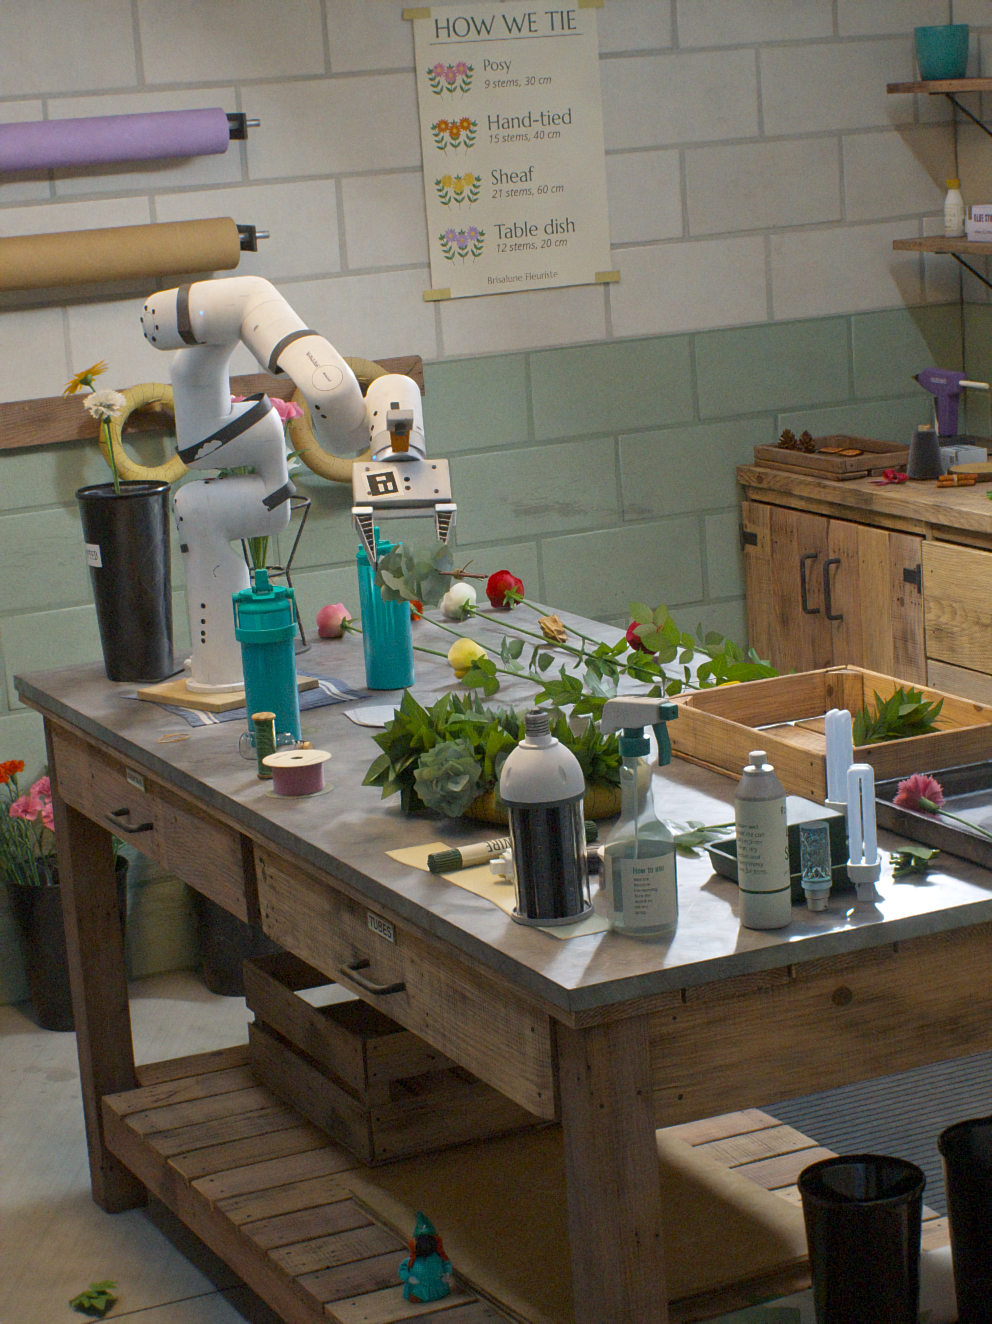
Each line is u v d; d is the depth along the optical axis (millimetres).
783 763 3639
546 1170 4276
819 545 6239
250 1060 4903
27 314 5796
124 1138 4724
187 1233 4763
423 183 6111
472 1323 3828
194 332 4178
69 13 5738
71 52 5752
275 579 6109
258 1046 4773
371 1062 4355
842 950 3108
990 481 6030
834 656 6251
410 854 3514
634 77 6278
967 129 6599
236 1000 5938
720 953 3055
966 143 6611
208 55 5871
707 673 4160
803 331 6555
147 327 4274
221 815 3911
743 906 3131
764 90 6417
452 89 6098
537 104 6185
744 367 6505
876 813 3479
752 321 6496
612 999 2997
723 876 3334
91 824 4741
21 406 5794
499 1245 4019
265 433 4391
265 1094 4737
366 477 3986
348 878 3498
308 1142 4511
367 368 6014
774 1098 3152
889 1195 3494
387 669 4428
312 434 5989
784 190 6478
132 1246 4725
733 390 6502
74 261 5685
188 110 5778
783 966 3083
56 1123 5307
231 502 4392
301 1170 4399
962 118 6610
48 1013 5812
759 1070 3138
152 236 5753
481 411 6249
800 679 4005
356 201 6054
